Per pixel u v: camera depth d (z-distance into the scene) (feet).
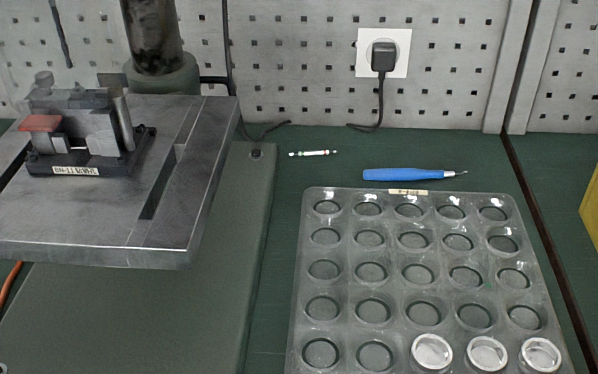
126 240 1.216
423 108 2.688
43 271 1.854
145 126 1.609
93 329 1.655
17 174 1.427
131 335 1.636
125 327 1.661
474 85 2.583
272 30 2.488
